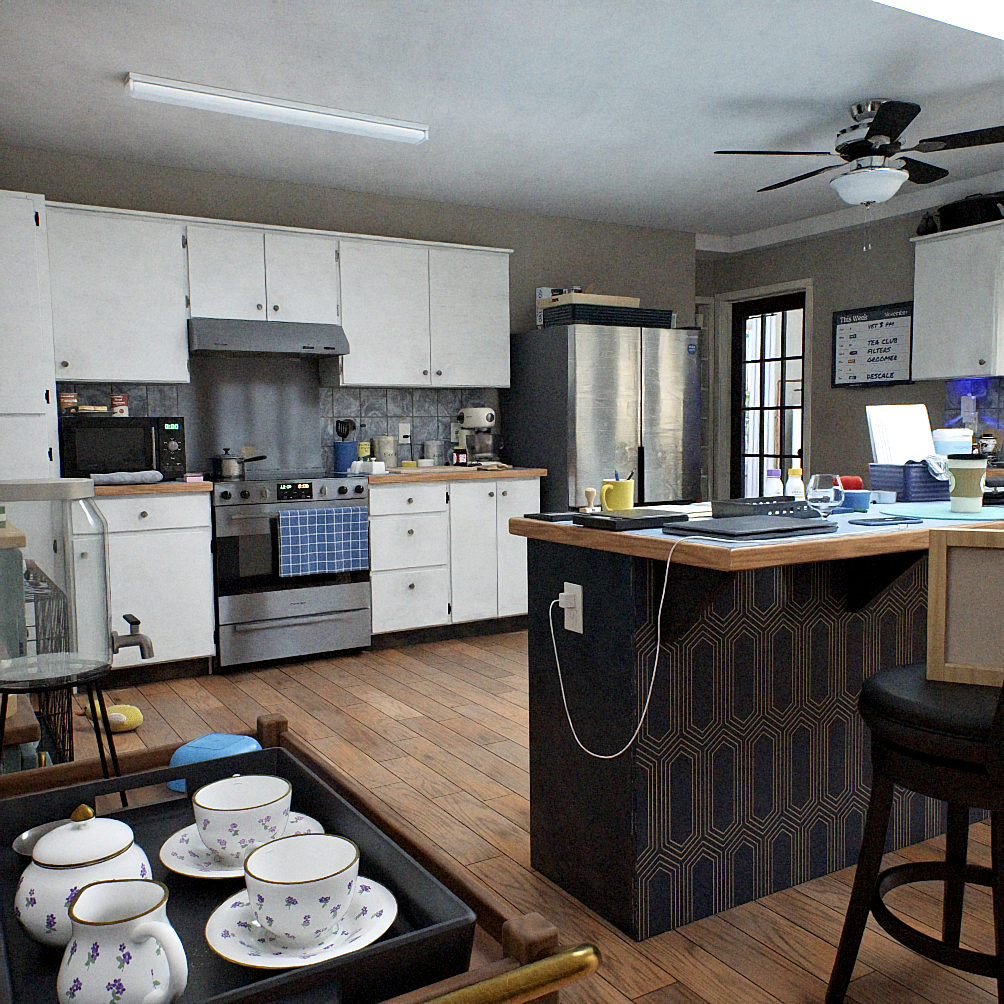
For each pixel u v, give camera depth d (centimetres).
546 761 246.2
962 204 521.5
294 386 525.9
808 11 313.9
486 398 590.1
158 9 307.2
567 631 235.1
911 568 232.8
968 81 382.2
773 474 290.3
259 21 315.8
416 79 368.0
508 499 528.8
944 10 325.0
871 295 603.6
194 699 417.4
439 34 326.7
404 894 81.1
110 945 64.9
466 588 518.6
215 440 505.9
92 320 443.6
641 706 214.8
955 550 186.2
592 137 443.8
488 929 80.1
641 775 216.0
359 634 485.3
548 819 246.8
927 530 212.1
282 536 454.0
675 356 554.0
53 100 391.0
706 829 227.2
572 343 519.8
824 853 249.1
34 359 419.5
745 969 207.7
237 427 511.3
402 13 310.2
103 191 472.9
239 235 475.3
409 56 345.5
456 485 511.5
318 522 463.1
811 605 241.2
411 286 524.3
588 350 522.6
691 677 222.0
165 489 432.6
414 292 525.4
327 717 388.3
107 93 382.6
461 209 573.4
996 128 380.4
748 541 191.3
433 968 70.6
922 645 264.8
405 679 444.7
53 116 410.6
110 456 436.6
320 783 99.1
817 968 208.0
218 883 88.0
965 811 202.3
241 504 456.7
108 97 387.1
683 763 222.3
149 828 100.3
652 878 219.5
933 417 571.5
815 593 241.7
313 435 533.1
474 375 547.8
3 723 99.6
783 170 507.7
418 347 528.7
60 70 358.8
